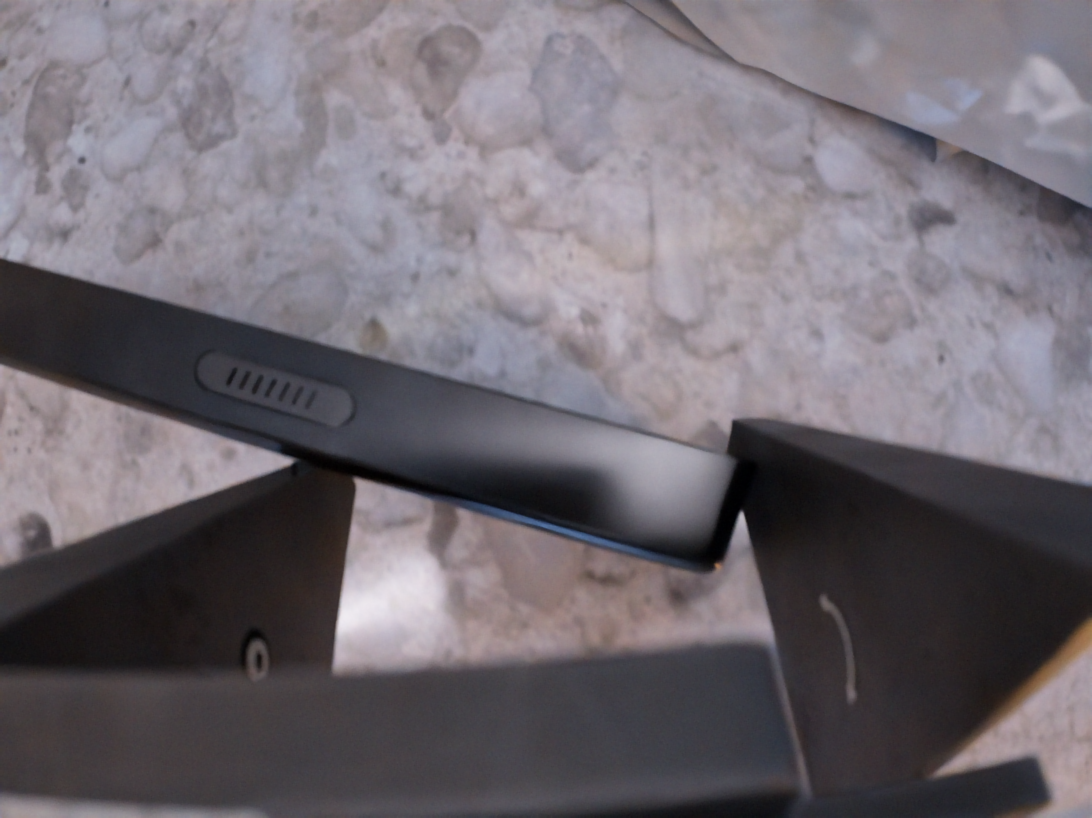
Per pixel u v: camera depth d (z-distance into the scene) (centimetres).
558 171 17.8
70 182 18.2
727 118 17.8
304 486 11.1
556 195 17.8
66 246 18.0
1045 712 16.5
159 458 17.5
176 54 18.4
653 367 17.4
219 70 18.3
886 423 17.2
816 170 17.7
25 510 17.5
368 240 17.8
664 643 16.9
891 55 15.6
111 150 18.2
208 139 18.1
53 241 18.1
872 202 17.6
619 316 17.5
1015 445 17.1
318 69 18.2
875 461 7.9
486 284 17.7
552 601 17.1
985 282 17.4
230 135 18.1
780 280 17.5
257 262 17.8
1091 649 16.6
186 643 7.1
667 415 17.3
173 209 18.0
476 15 18.2
